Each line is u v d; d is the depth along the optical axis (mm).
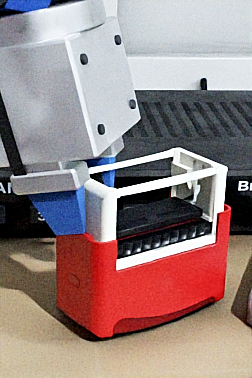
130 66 891
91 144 449
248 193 636
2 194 619
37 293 563
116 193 472
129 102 501
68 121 447
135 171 632
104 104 466
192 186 533
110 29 486
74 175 458
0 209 616
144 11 892
